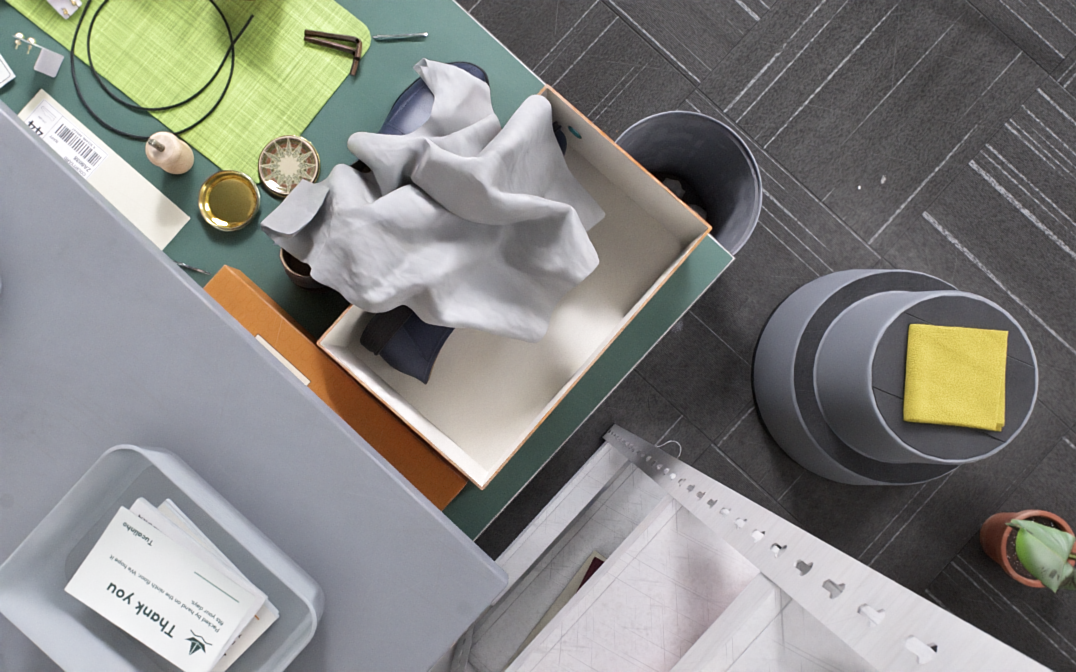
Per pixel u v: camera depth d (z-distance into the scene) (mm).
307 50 961
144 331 512
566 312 952
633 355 953
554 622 903
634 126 1471
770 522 602
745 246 1762
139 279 513
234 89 960
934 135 1771
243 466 510
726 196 1615
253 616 493
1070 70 1776
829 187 1766
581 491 1624
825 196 1766
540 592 1251
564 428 950
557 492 1744
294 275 879
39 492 509
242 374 512
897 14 1779
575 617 884
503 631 1249
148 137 956
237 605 487
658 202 890
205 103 959
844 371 1434
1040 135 1771
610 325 952
